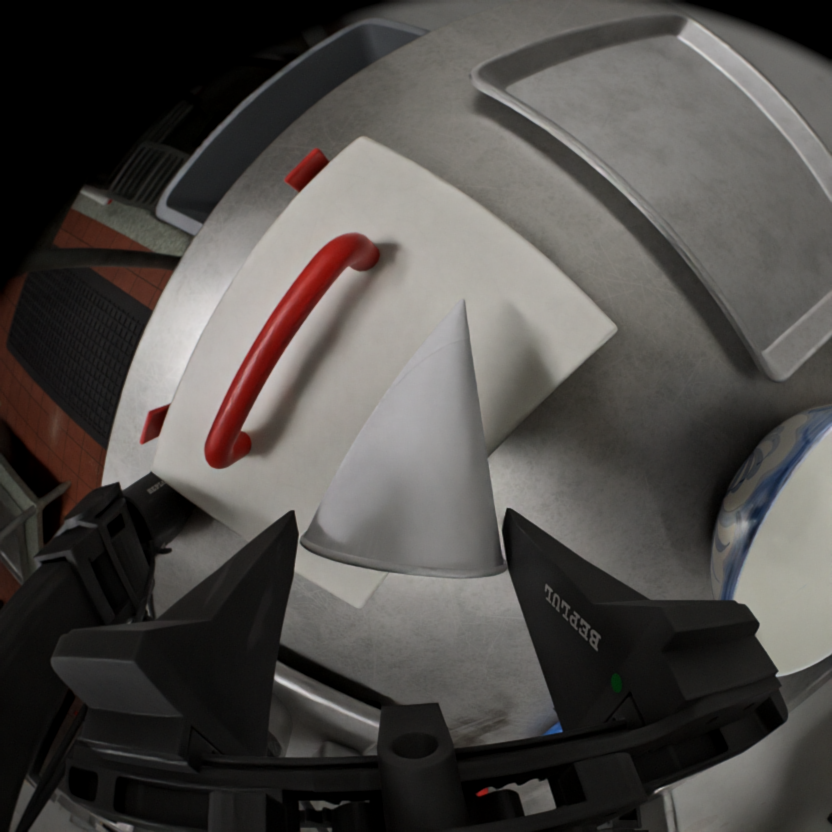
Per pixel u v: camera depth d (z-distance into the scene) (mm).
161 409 129
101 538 108
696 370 231
